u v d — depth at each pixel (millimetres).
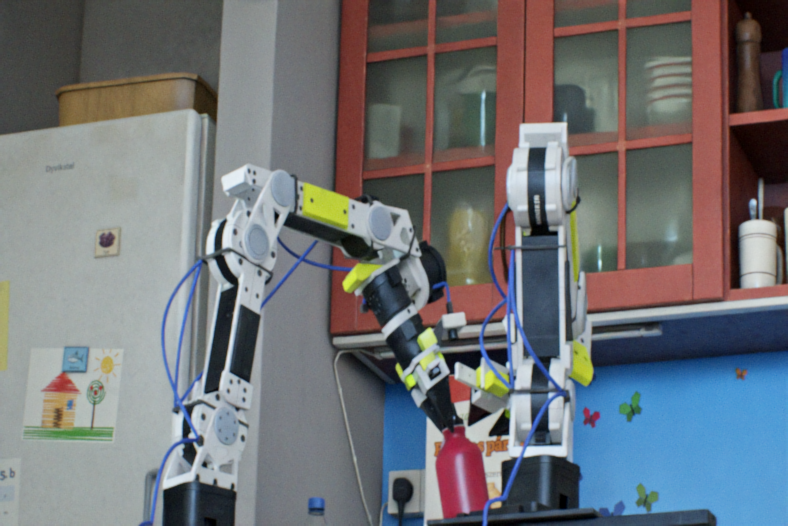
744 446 4524
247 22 4445
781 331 4423
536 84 4506
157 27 5285
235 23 4454
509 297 2998
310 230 3416
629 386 4644
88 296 4411
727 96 4370
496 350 4604
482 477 3411
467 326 4466
